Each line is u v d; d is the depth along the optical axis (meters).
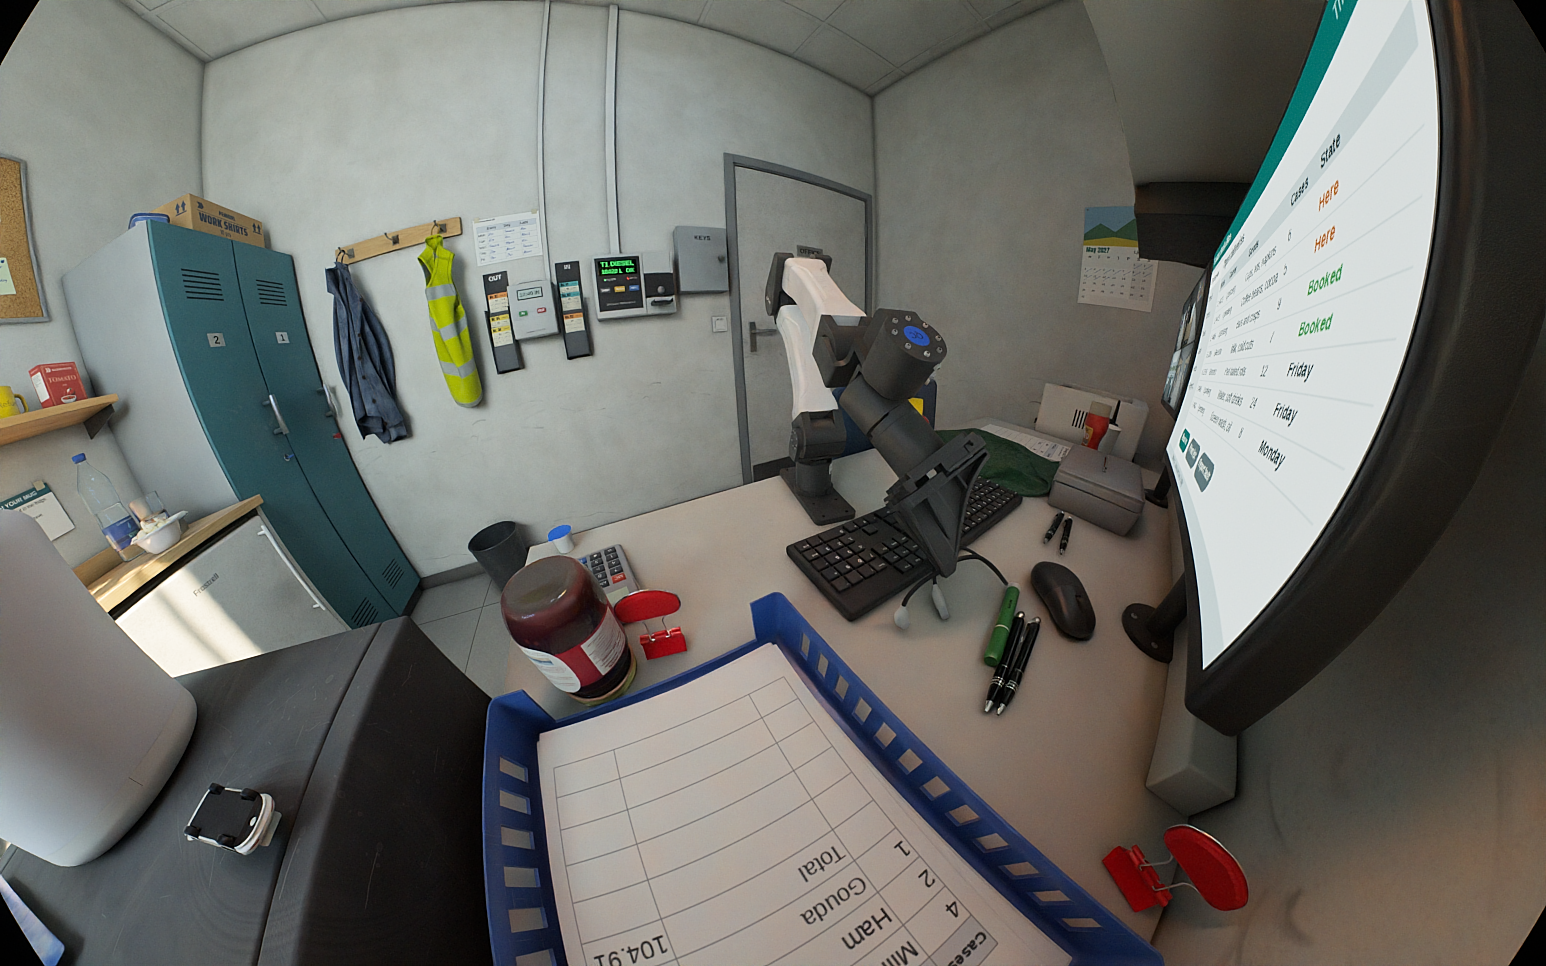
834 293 0.346
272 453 0.342
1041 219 0.918
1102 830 0.080
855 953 0.055
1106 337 0.888
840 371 0.299
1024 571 0.328
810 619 0.300
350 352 0.562
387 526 0.916
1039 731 0.160
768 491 0.556
